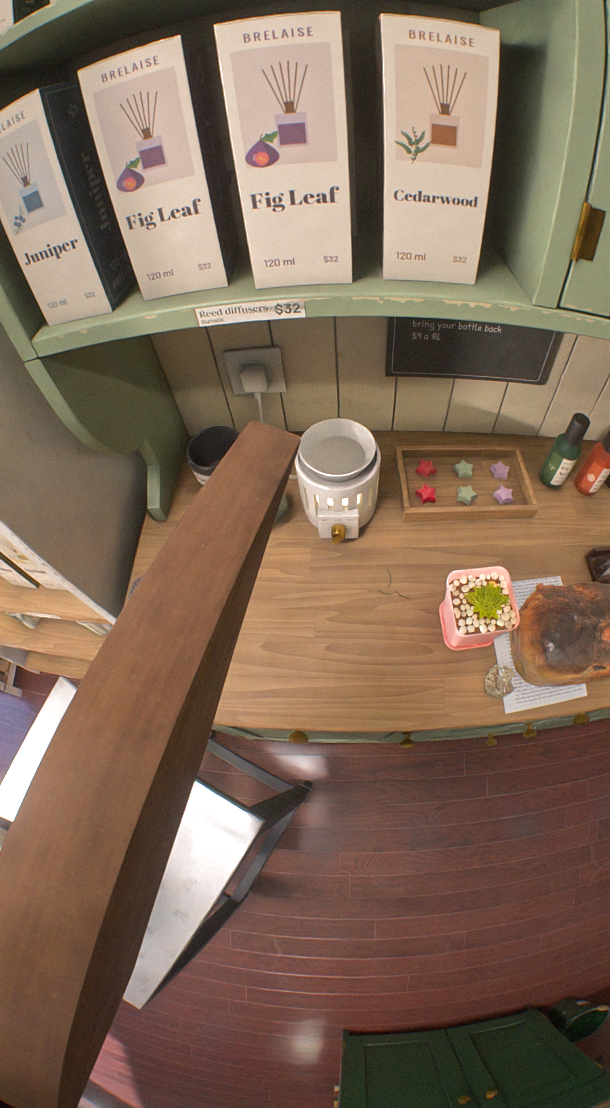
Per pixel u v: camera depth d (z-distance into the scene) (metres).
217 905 0.959
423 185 0.219
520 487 0.635
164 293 0.299
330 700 0.502
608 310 0.259
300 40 0.125
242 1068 0.539
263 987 0.786
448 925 0.882
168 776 0.080
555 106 0.144
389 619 0.551
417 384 0.622
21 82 0.145
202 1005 0.726
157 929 0.371
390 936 0.882
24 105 0.125
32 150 0.161
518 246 0.273
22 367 0.373
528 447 0.684
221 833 0.454
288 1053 0.602
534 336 0.511
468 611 0.464
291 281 0.288
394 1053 0.499
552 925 0.813
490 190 0.299
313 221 0.244
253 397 0.657
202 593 0.091
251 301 0.289
